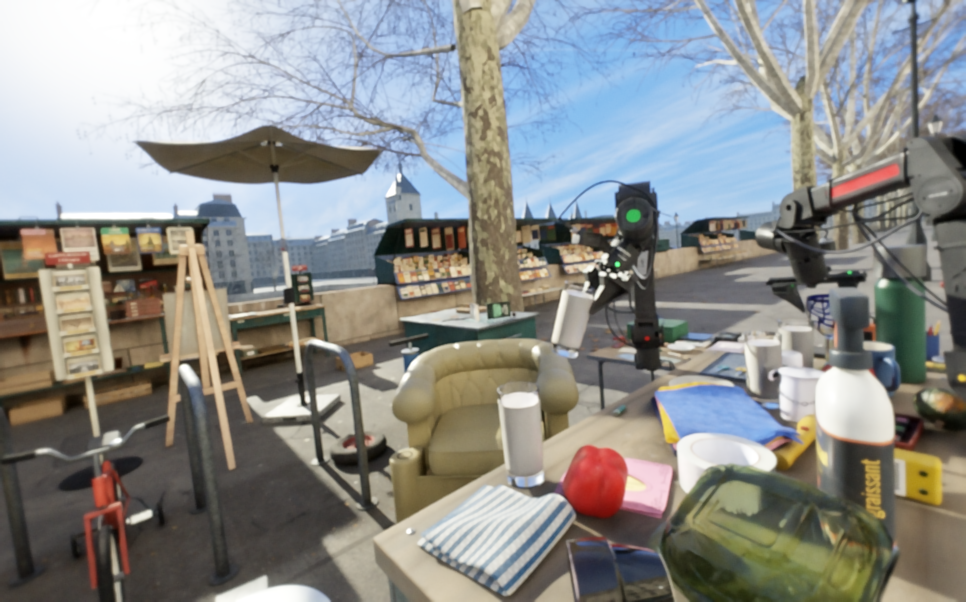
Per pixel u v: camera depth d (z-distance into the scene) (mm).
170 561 1838
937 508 473
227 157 3565
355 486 2331
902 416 673
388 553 481
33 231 3888
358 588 1587
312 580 1649
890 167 648
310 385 2615
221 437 3233
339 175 4211
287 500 2249
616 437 718
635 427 751
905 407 735
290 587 841
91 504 2391
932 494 476
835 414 410
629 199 728
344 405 3733
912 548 419
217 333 3228
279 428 3314
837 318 418
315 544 1866
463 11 4626
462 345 2372
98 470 1535
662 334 1044
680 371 1046
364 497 2121
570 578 390
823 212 788
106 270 5172
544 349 2181
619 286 754
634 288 1047
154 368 4671
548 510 486
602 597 321
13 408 4109
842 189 727
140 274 5397
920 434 630
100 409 4290
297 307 5808
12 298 4559
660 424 754
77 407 4442
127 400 4543
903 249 819
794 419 711
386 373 4709
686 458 537
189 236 2963
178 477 2629
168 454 2999
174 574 1753
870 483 396
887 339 854
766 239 898
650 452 657
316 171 4068
